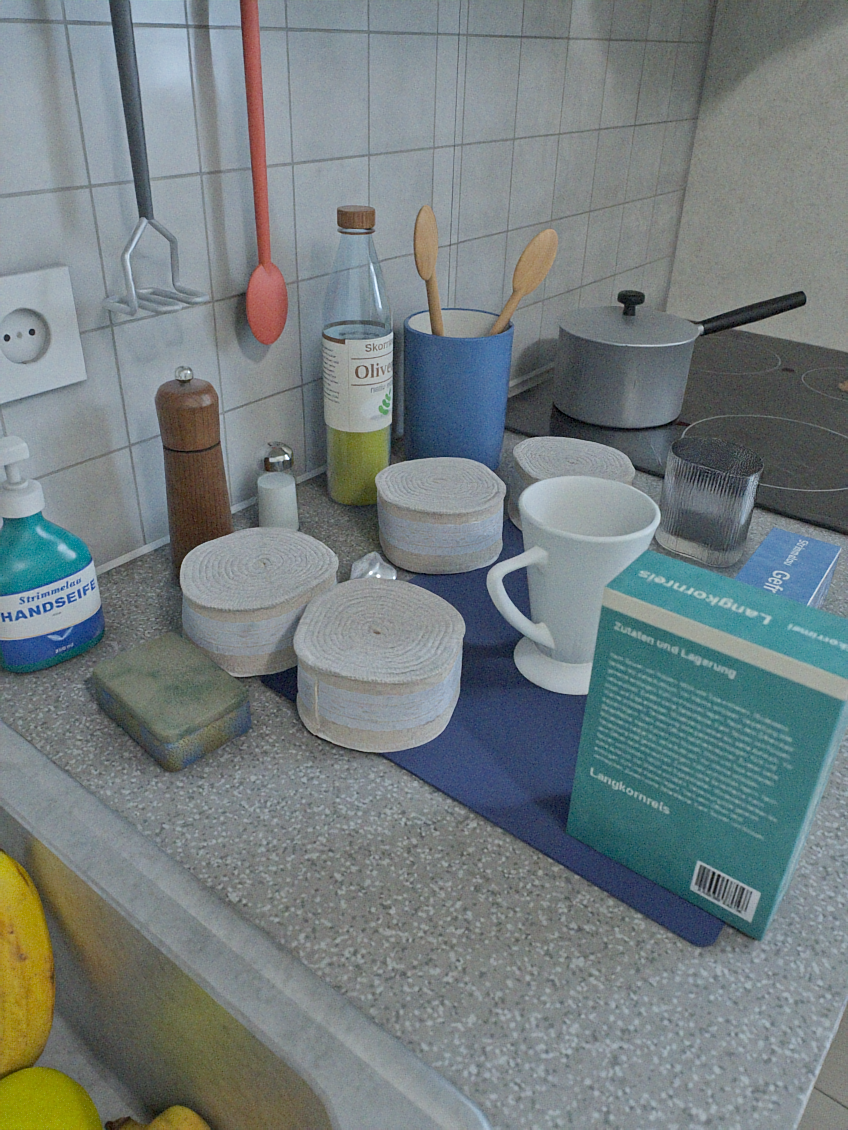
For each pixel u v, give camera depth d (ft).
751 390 3.832
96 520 2.394
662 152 4.258
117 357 2.275
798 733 1.284
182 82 2.159
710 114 4.403
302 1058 1.300
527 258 2.826
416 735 1.857
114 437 2.350
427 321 3.047
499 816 1.713
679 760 1.439
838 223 4.235
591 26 3.440
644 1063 1.315
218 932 1.477
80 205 2.061
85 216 2.080
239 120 2.324
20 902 1.679
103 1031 1.779
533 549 1.875
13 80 1.855
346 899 1.550
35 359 2.083
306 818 1.708
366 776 1.808
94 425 2.289
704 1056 1.326
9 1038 1.683
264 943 1.457
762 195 4.397
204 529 2.320
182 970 1.430
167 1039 1.572
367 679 1.761
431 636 1.888
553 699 2.021
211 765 1.824
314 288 2.743
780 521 2.825
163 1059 1.618
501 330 2.925
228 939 1.465
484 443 2.975
